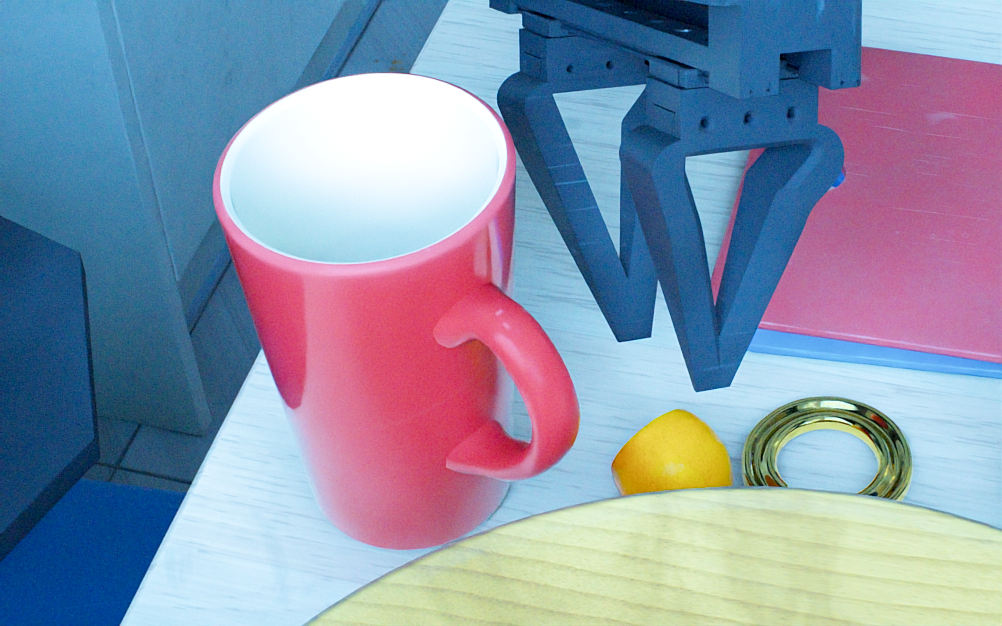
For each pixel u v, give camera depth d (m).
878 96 0.700
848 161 0.675
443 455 0.542
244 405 0.615
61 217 1.472
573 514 0.474
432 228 0.564
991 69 0.709
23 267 0.650
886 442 0.588
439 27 0.751
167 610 0.558
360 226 0.565
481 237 0.496
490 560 0.469
